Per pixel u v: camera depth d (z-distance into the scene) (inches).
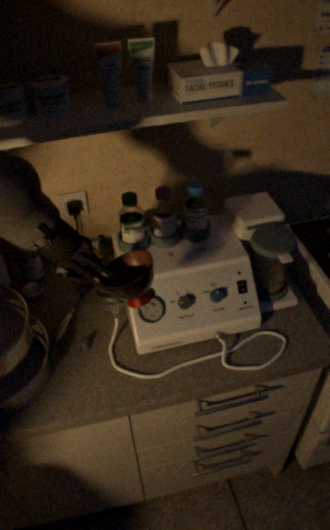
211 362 42.63
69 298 49.54
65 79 38.07
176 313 42.55
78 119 38.11
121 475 52.37
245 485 66.54
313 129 52.61
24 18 37.29
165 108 39.10
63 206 50.91
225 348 42.28
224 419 48.87
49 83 37.52
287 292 47.21
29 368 42.64
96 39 40.12
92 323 46.75
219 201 56.48
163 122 38.42
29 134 36.38
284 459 62.41
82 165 48.50
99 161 48.70
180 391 40.39
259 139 51.79
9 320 41.22
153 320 42.11
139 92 39.74
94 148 47.53
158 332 42.18
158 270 42.89
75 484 51.20
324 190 59.55
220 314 43.17
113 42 36.71
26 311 38.84
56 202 50.75
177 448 50.93
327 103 50.63
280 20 42.86
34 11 37.12
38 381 39.69
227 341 44.41
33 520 56.11
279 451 59.73
